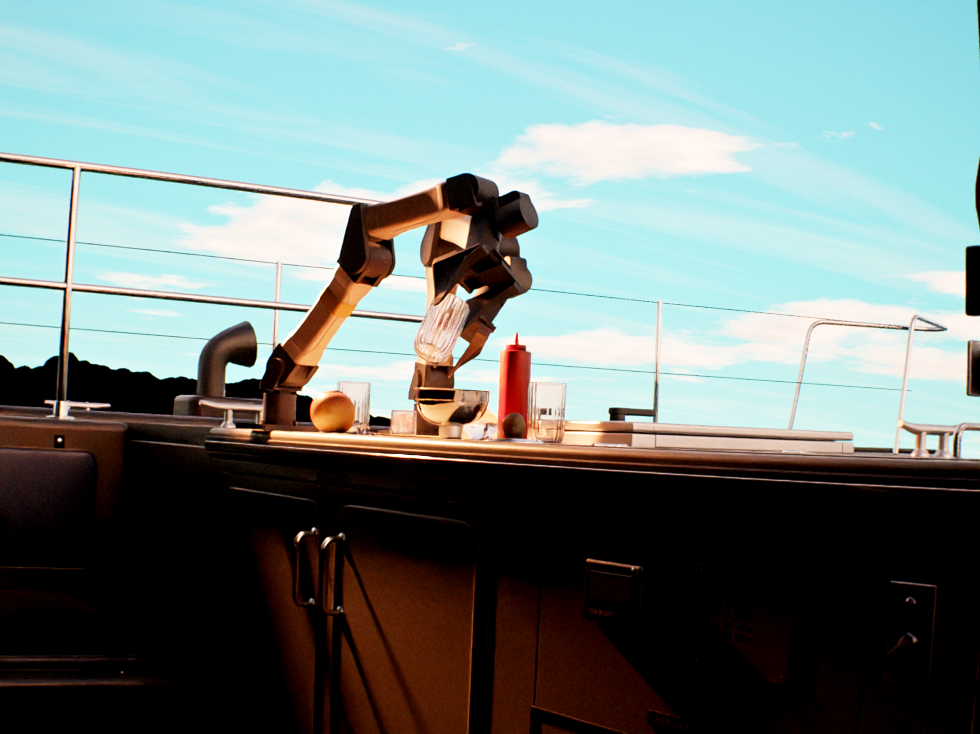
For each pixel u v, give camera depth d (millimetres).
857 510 1350
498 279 2316
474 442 1953
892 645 1304
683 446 2380
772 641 1446
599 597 1683
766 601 1459
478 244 2258
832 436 2591
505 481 1872
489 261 2316
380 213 2477
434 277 2290
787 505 1434
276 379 2570
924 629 1272
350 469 2241
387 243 2542
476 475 1930
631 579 1636
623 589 1646
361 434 2386
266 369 2585
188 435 2900
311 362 2586
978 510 1220
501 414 2429
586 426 2422
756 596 1473
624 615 1642
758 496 1469
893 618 1307
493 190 2395
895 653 1271
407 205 2449
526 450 1836
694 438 2394
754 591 1476
